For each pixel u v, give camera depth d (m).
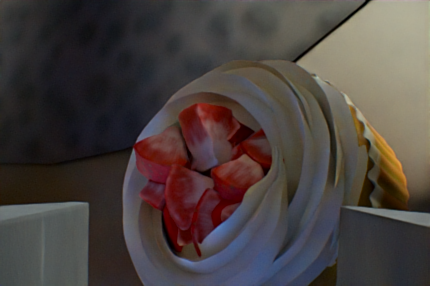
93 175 0.388
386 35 0.331
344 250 0.123
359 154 0.292
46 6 0.415
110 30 0.392
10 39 0.422
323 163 0.284
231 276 0.280
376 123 0.326
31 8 0.419
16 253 0.098
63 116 0.397
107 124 0.383
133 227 0.307
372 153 0.295
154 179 0.302
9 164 0.414
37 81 0.409
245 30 0.357
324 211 0.284
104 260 0.376
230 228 0.279
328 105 0.291
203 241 0.286
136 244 0.305
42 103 0.404
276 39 0.349
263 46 0.351
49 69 0.406
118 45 0.389
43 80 0.407
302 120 0.286
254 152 0.291
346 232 0.123
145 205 0.307
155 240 0.303
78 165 0.393
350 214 0.121
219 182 0.287
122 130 0.379
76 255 0.121
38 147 0.401
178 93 0.314
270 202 0.279
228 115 0.301
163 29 0.378
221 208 0.288
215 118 0.298
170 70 0.372
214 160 0.294
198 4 0.371
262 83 0.300
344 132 0.291
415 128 0.318
